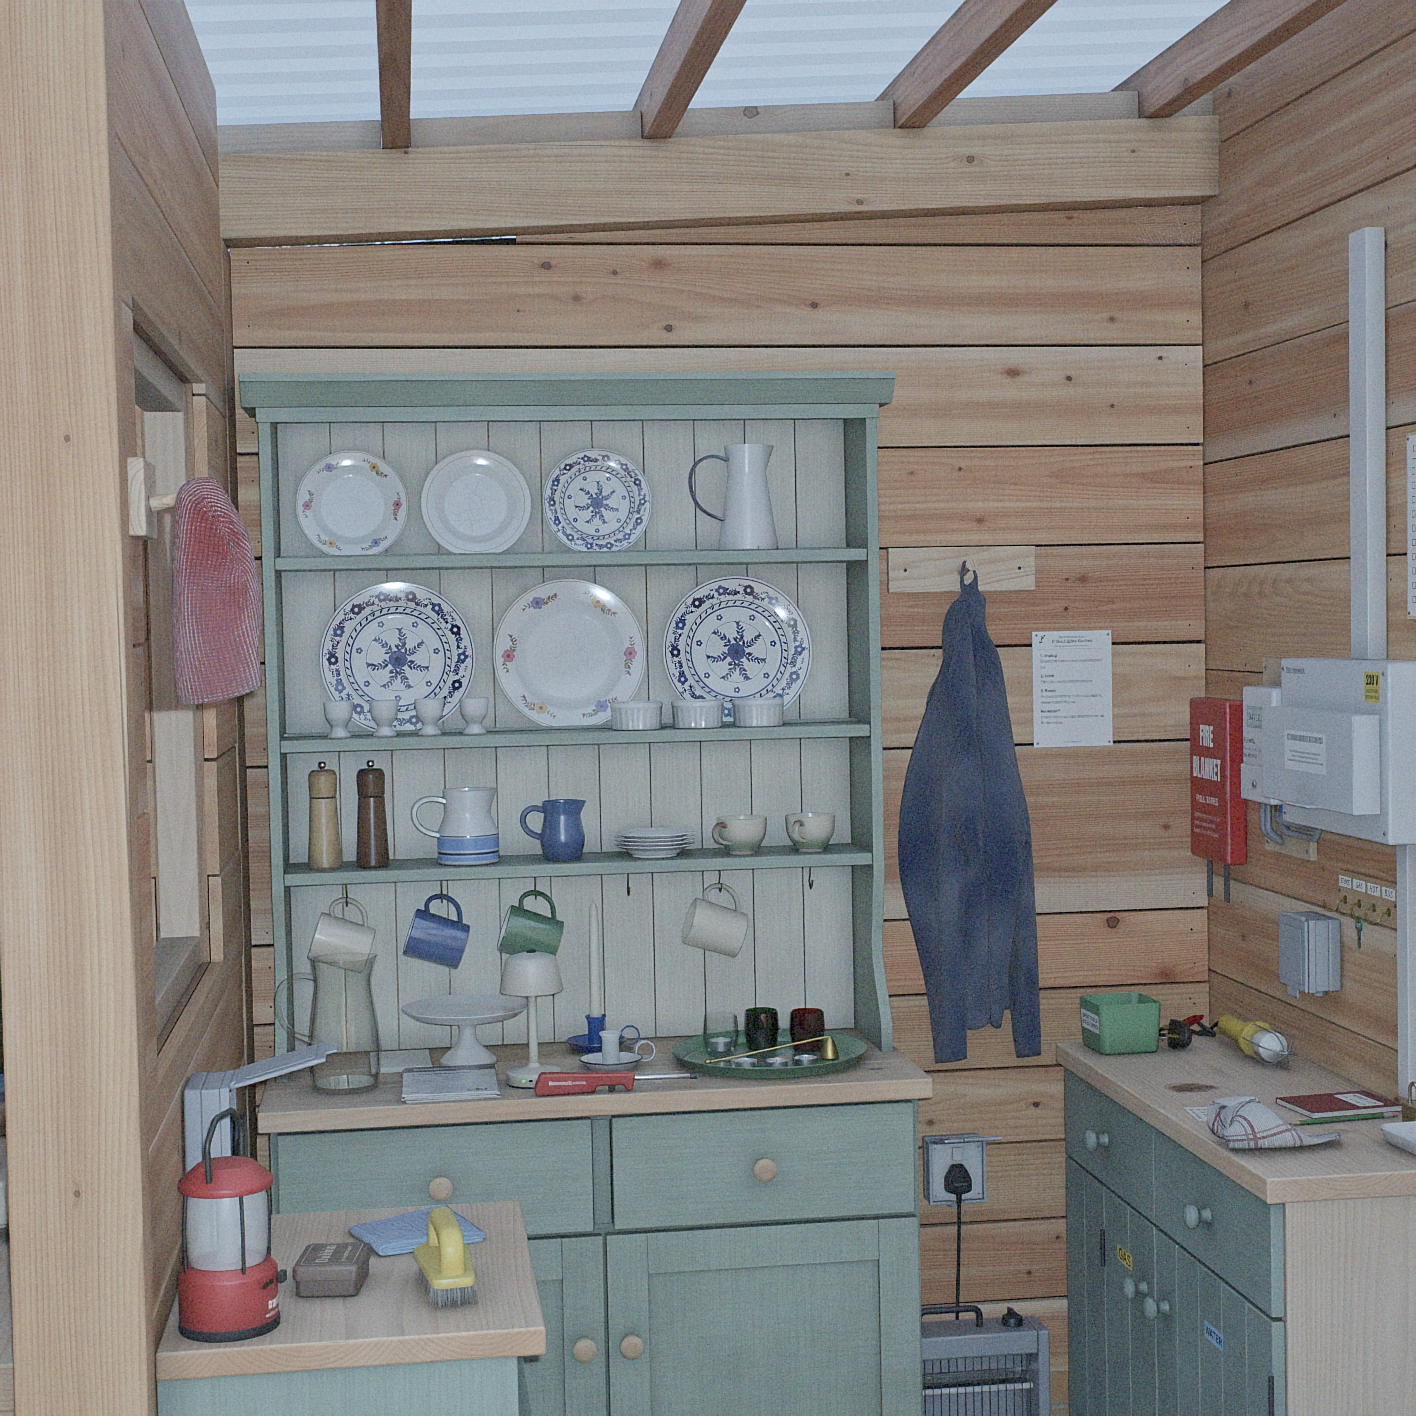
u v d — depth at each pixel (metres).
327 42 3.345
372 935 3.626
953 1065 3.948
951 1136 3.932
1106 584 3.954
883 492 3.890
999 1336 3.797
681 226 3.807
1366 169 3.284
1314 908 3.543
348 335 3.747
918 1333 3.515
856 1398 3.513
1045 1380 3.812
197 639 2.241
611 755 3.822
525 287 3.786
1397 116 3.180
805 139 3.761
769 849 3.805
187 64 3.061
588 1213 3.431
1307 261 3.506
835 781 3.880
